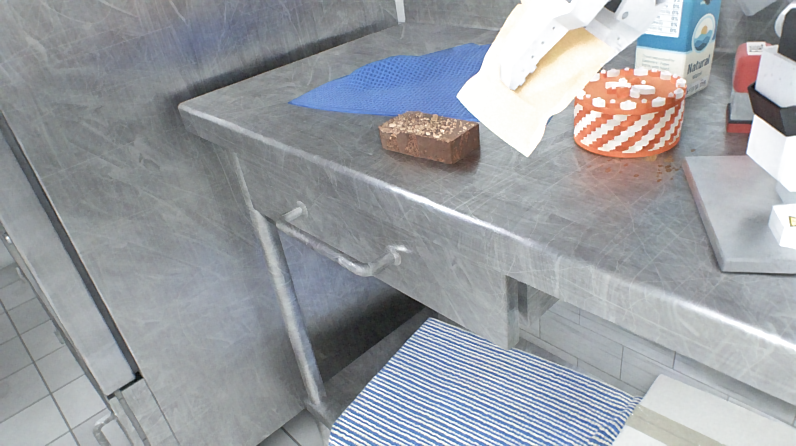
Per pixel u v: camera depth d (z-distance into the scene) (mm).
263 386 1239
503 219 476
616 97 538
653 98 525
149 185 931
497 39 382
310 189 714
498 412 1143
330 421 1186
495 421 1126
